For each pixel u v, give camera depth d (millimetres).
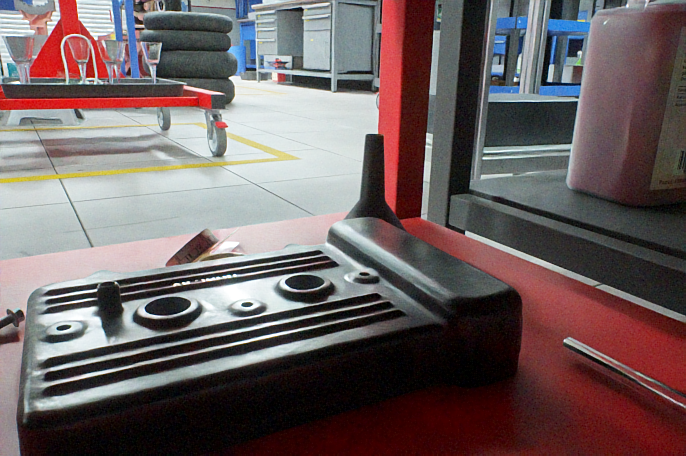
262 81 7240
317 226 556
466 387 289
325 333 271
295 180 1541
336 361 258
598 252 543
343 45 5332
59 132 2323
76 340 260
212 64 3544
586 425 261
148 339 258
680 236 551
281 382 247
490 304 282
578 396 284
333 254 380
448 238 544
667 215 626
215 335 267
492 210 657
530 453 242
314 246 395
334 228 400
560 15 3603
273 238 517
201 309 291
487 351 284
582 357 304
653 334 351
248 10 10864
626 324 363
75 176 1521
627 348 333
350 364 262
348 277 340
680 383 298
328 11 5205
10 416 259
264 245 497
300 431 252
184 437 231
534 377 300
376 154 482
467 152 713
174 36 3430
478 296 285
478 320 278
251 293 315
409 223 591
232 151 1977
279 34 6247
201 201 1298
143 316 276
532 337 343
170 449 229
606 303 406
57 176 1516
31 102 1644
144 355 245
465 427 258
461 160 711
